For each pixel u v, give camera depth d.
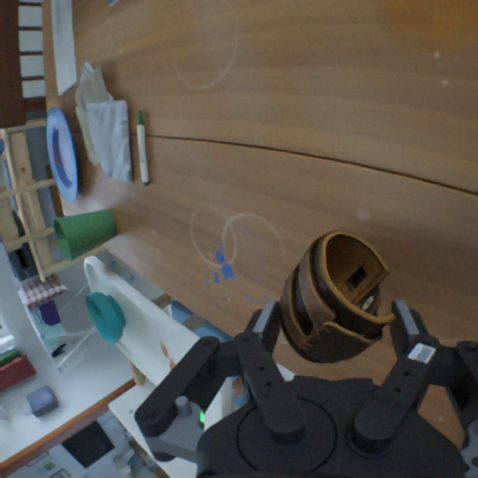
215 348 0.124
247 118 0.210
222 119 0.226
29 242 1.534
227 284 0.297
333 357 0.140
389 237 0.170
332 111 0.166
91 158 0.417
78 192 0.521
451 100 0.119
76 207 0.559
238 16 0.179
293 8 0.153
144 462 3.460
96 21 0.300
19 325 2.034
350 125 0.162
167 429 0.087
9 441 1.491
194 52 0.219
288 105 0.184
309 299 0.140
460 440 0.168
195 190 0.280
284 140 0.197
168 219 0.329
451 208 0.138
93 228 0.402
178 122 0.262
